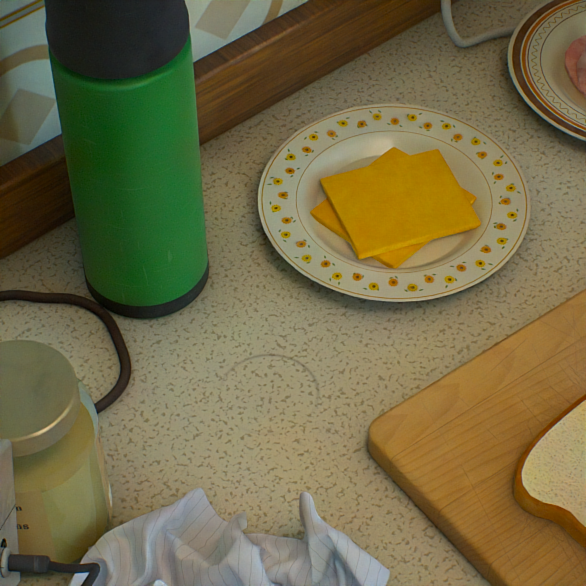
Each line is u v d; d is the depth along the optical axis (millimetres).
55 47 829
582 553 850
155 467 912
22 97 956
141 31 808
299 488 902
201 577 834
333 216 1017
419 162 1040
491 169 1036
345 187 1026
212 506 895
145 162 875
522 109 1095
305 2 1076
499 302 987
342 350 964
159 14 808
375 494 899
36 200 997
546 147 1072
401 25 1137
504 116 1091
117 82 832
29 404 786
